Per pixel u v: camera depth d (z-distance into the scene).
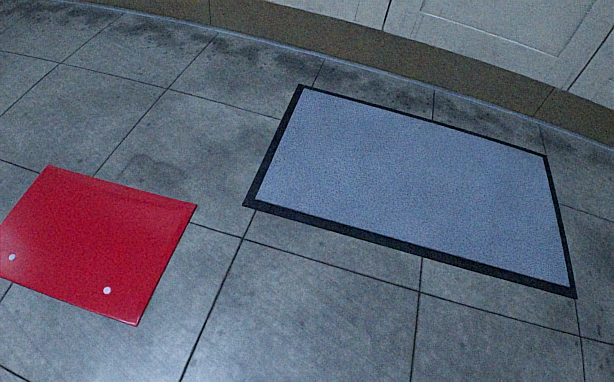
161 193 0.651
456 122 0.904
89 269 0.539
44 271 0.522
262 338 0.524
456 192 0.746
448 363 0.539
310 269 0.602
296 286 0.581
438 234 0.674
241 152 0.738
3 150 0.656
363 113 0.857
